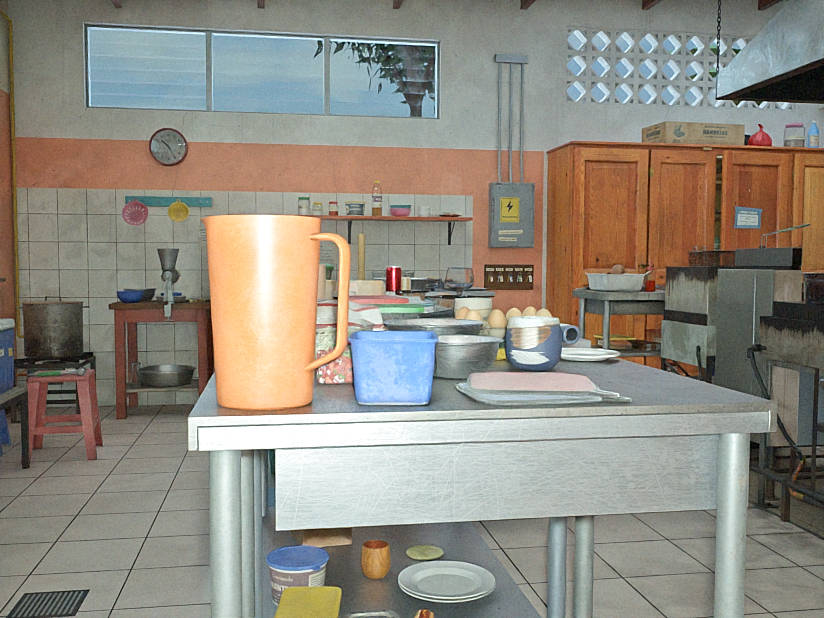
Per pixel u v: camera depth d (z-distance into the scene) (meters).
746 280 3.764
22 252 5.810
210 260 0.996
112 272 5.919
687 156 5.971
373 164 6.178
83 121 5.821
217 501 0.971
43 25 5.738
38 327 5.341
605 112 6.451
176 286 5.998
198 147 5.962
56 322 5.362
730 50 6.616
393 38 6.168
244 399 0.982
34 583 2.677
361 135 6.149
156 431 5.082
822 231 6.191
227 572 0.977
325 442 0.969
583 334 4.911
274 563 1.972
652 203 5.949
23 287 5.826
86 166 5.844
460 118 6.264
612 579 2.730
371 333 1.127
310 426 0.965
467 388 1.083
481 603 2.007
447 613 1.949
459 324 1.550
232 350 0.981
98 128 5.841
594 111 6.436
